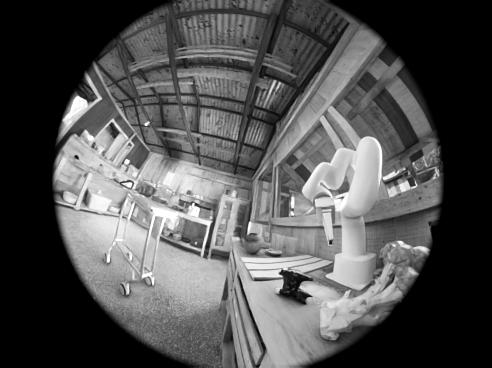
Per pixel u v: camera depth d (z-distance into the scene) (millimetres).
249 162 2714
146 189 2039
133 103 1255
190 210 1950
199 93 1395
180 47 402
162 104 1477
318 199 248
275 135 1802
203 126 2024
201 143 2362
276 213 997
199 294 548
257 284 166
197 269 1032
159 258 853
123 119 1071
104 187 844
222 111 1780
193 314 279
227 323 179
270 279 189
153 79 835
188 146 2449
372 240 154
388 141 253
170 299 330
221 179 2817
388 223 116
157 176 2301
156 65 581
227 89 1293
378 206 164
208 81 1110
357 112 350
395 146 215
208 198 2389
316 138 749
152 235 1426
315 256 378
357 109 338
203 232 2093
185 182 2494
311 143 818
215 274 1047
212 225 2227
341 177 263
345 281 101
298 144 904
